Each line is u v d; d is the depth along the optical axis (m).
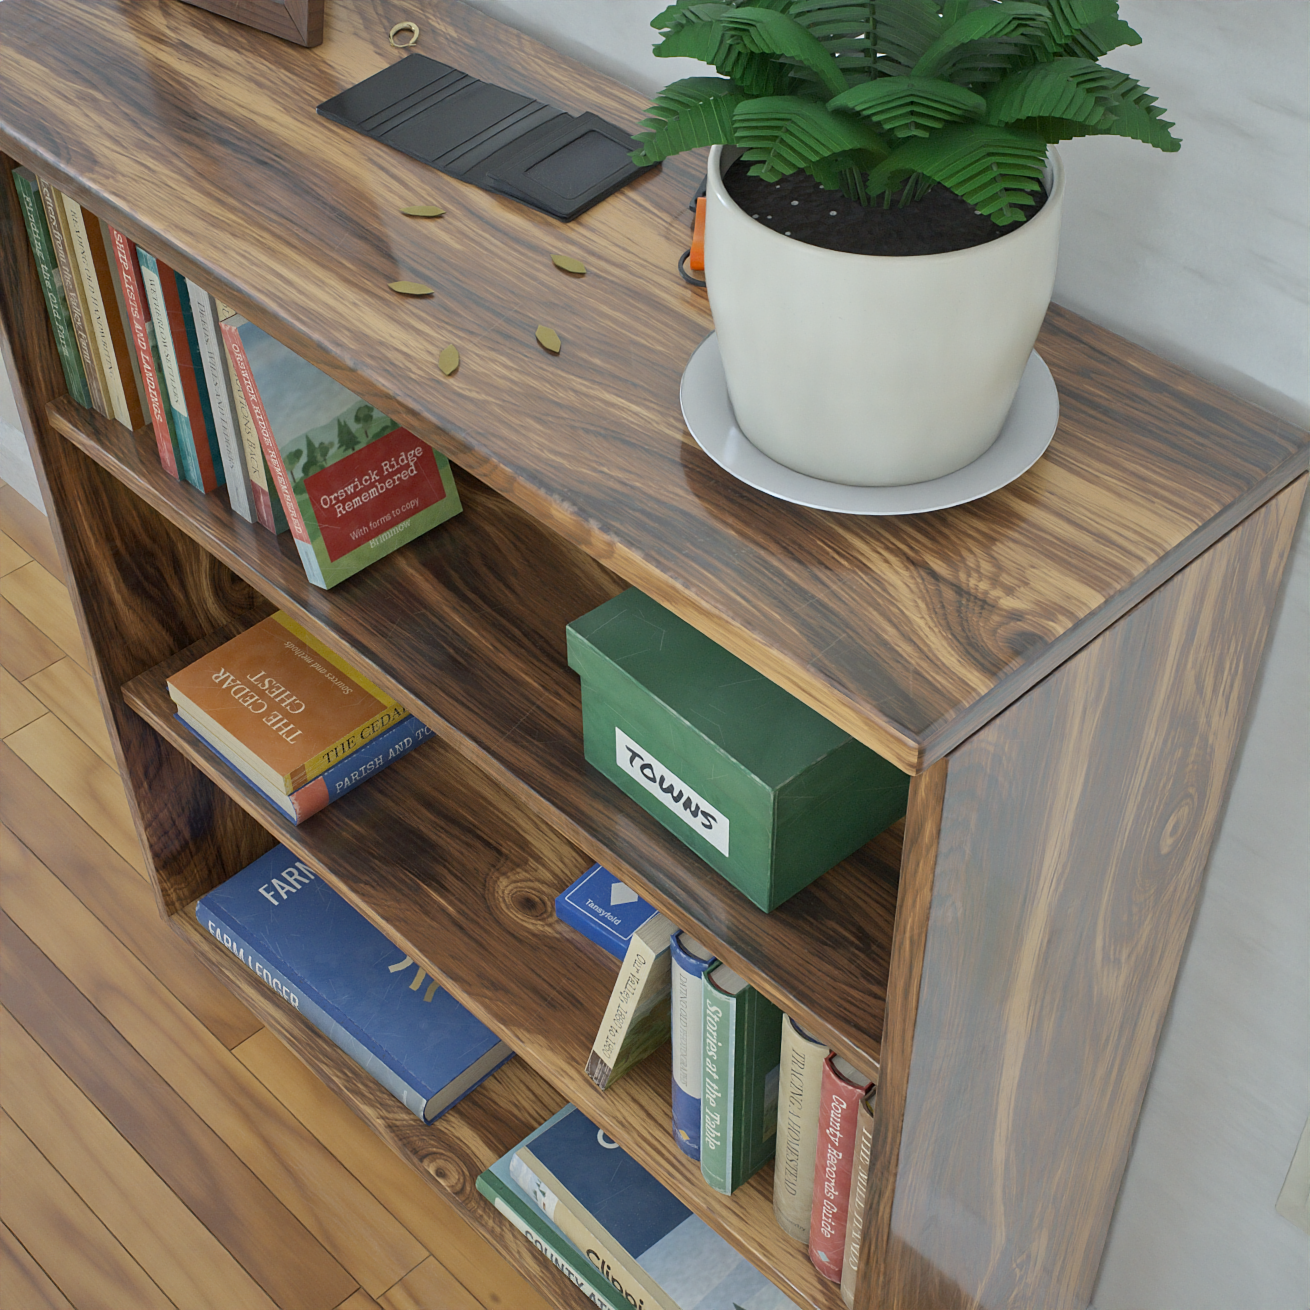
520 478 0.917
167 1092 1.750
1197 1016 1.240
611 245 1.048
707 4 0.819
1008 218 0.750
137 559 1.539
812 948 1.063
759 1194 1.266
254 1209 1.668
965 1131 1.074
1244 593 0.966
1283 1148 1.243
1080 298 1.020
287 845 1.490
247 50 1.200
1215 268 0.949
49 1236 1.653
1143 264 0.979
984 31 0.739
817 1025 1.036
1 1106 1.742
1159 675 0.940
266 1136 1.718
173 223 1.067
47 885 1.915
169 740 1.569
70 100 1.160
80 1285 1.621
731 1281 1.454
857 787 1.071
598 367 0.973
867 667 0.826
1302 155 0.885
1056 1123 1.186
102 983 1.833
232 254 1.046
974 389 0.852
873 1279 1.107
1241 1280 1.346
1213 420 0.939
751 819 1.042
